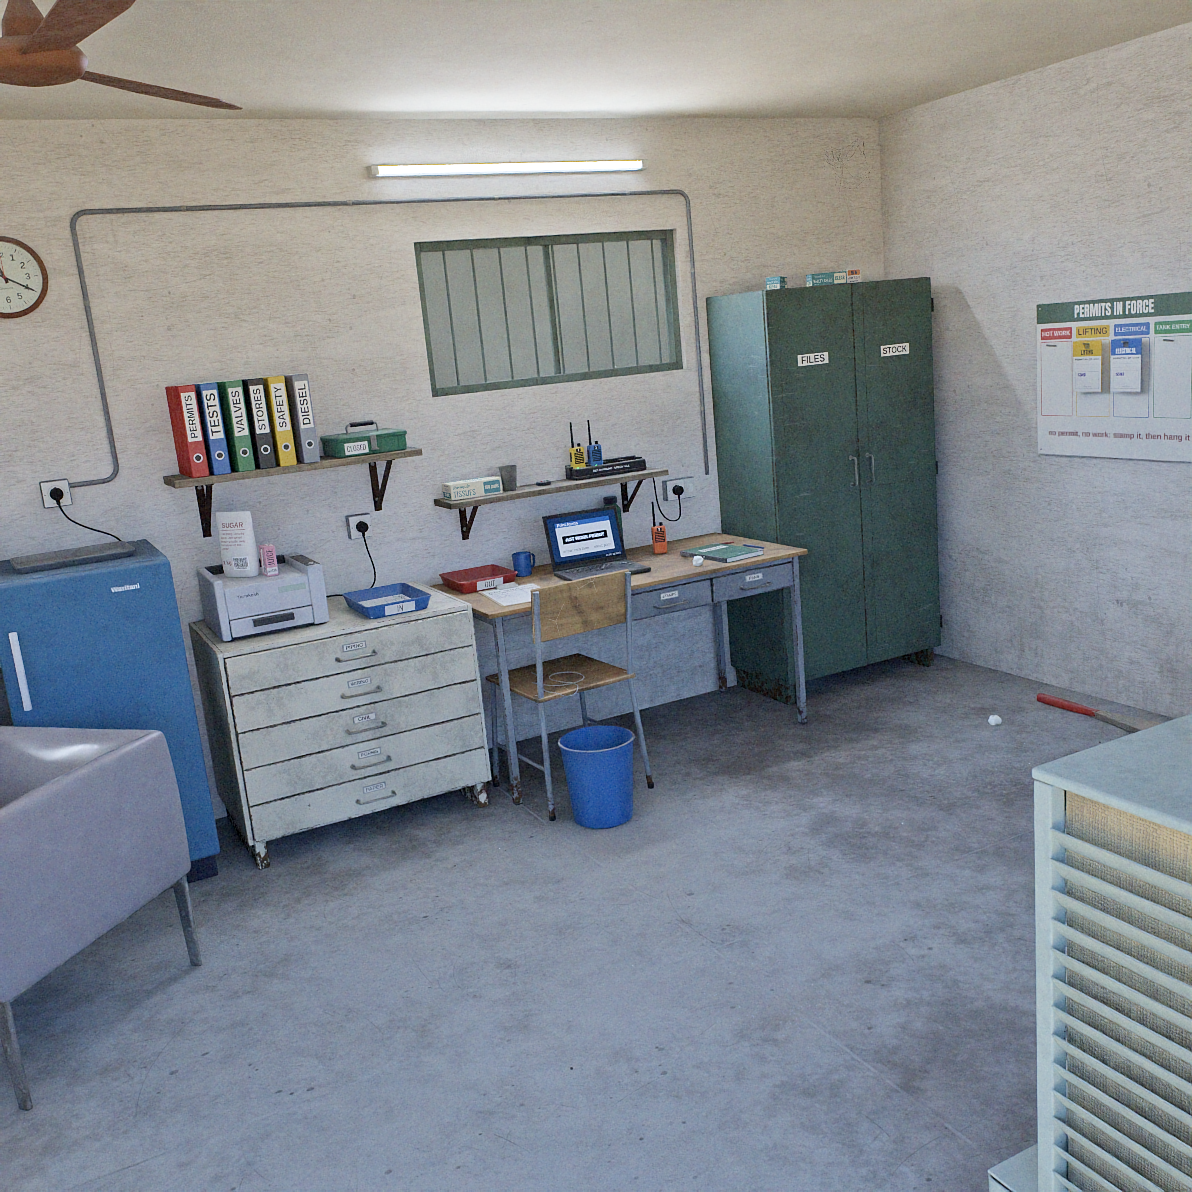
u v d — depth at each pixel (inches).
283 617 157.51
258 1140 102.60
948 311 207.81
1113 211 175.00
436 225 179.26
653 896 140.06
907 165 210.19
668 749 188.56
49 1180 99.98
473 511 183.22
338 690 157.87
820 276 200.62
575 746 166.16
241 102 153.84
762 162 204.42
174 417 162.05
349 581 181.37
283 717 154.93
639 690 209.12
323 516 177.95
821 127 208.99
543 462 193.63
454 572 187.12
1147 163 168.71
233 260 166.41
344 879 152.52
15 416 156.62
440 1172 96.46
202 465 158.48
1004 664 211.22
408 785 164.72
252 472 161.75
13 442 156.97
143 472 165.12
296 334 172.02
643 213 195.24
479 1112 103.55
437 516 186.45
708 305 202.55
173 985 130.04
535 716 200.13
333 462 166.76
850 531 203.17
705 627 213.69
